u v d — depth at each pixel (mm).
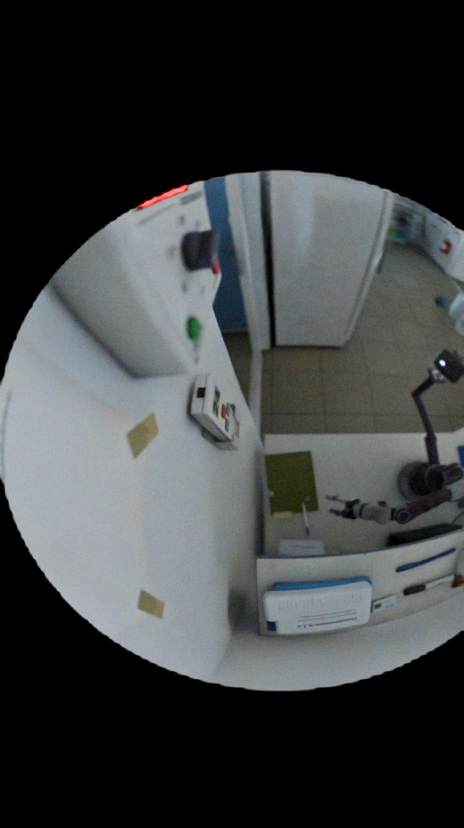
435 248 2516
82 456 82
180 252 79
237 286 1463
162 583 138
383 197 429
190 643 134
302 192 531
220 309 1707
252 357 1978
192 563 210
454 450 872
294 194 552
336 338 1867
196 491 252
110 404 109
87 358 84
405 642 185
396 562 341
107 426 104
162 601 127
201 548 246
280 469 861
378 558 346
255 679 125
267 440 894
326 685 86
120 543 100
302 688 83
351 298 1381
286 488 841
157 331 89
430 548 345
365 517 516
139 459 137
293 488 841
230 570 373
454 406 1849
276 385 1898
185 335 108
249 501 681
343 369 1943
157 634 93
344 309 1503
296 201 612
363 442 889
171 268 76
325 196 548
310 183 435
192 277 102
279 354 1987
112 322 76
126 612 75
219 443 318
